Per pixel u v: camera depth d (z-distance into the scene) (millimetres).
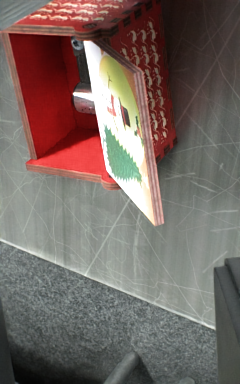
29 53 295
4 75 343
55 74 312
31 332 1990
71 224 373
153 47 283
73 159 306
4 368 122
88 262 382
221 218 323
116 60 238
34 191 374
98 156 305
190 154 313
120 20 259
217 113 296
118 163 273
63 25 263
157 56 287
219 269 120
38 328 1964
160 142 300
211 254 337
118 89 245
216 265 339
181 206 331
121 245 363
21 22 274
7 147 368
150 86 286
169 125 304
